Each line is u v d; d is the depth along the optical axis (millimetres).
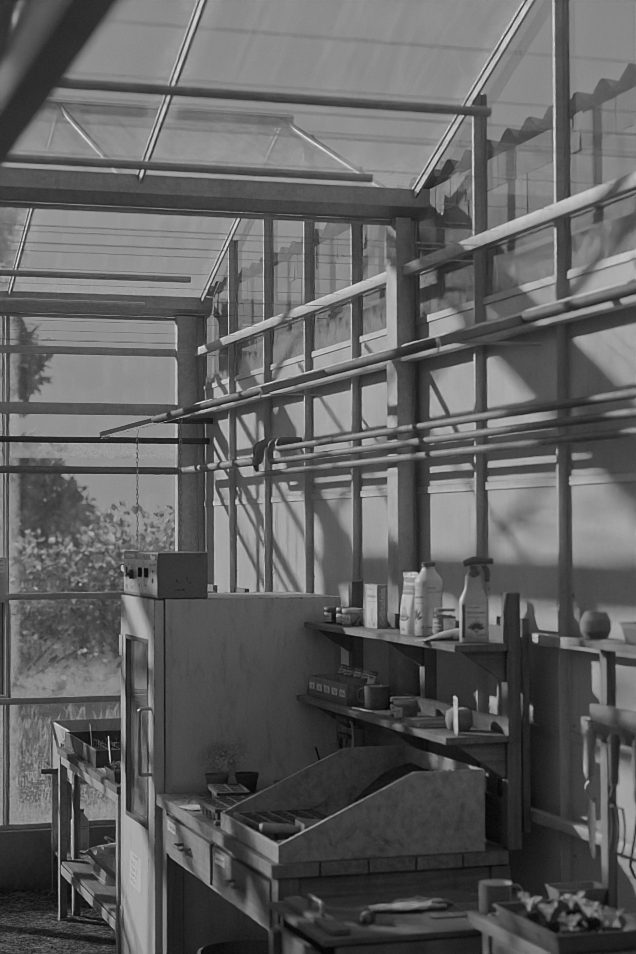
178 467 9625
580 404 5123
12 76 2031
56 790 9347
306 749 6913
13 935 8311
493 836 5636
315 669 6933
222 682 6824
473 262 6126
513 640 5522
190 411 8599
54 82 2003
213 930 6786
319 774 6016
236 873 5699
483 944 4791
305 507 7927
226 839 5754
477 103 6139
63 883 8680
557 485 5491
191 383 9710
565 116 5521
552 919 4512
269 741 6871
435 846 5440
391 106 4536
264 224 8577
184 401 9696
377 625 6371
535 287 5709
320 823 5336
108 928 8458
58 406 9512
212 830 5923
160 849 6738
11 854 9373
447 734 5527
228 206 6499
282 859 5299
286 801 5980
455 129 6270
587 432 5095
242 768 6837
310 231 7969
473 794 5480
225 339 9093
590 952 4331
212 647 6817
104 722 9427
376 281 6948
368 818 5380
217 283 9788
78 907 8712
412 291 6735
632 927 4451
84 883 8094
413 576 6065
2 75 2108
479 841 5481
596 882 4912
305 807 5998
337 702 6522
